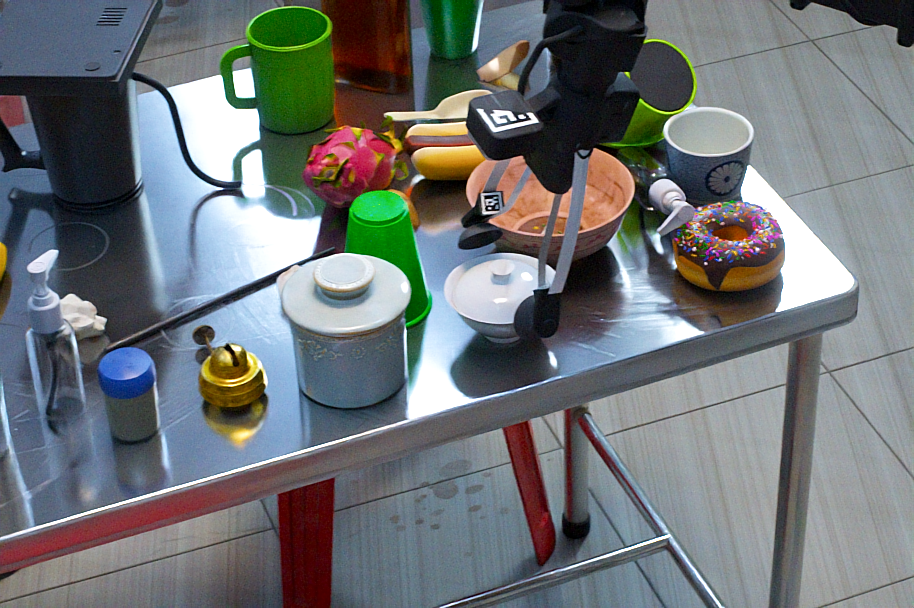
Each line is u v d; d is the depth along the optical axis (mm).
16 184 2142
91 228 2079
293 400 1869
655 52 2086
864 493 2858
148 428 1830
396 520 2849
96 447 1829
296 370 1882
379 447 1844
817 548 2780
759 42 3758
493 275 1899
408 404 1860
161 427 1847
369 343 1818
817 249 2014
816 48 3738
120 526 1783
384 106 2229
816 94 3623
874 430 2958
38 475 1803
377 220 1889
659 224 2052
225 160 2162
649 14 3843
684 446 2944
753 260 1933
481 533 2825
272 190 2118
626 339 1919
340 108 2229
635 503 2562
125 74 1964
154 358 1920
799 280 1978
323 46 2151
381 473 2923
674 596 2723
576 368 1890
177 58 3780
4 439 1818
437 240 2044
